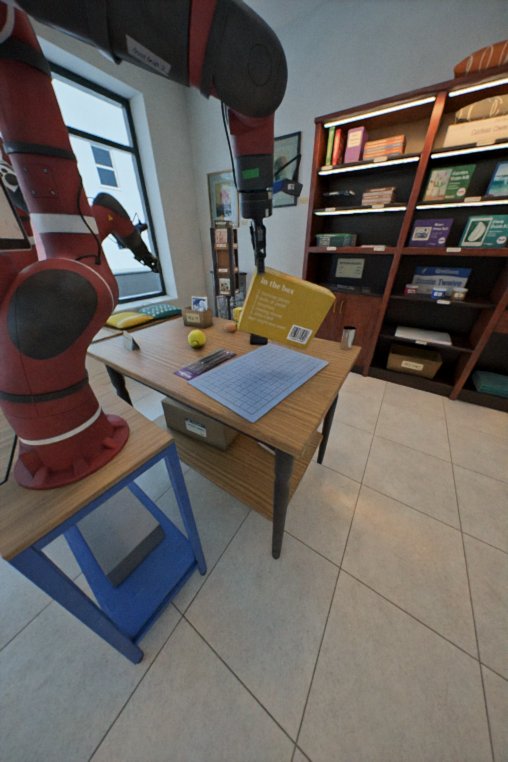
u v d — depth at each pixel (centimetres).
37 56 35.6
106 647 73.7
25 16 33.9
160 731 61.0
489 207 158.8
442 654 72.7
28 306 32.1
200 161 261.0
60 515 38.2
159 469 132.1
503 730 61.3
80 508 40.4
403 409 180.9
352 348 100.0
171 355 93.2
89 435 46.0
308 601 83.4
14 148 38.0
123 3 23.9
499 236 145.9
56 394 38.0
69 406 41.1
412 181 173.9
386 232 195.0
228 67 27.9
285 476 65.1
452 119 151.8
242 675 69.0
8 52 33.7
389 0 147.3
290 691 66.5
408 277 199.7
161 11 24.4
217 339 109.1
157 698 65.5
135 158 235.7
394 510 112.0
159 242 275.1
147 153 231.8
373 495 118.7
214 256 212.3
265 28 27.5
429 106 144.0
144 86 208.0
